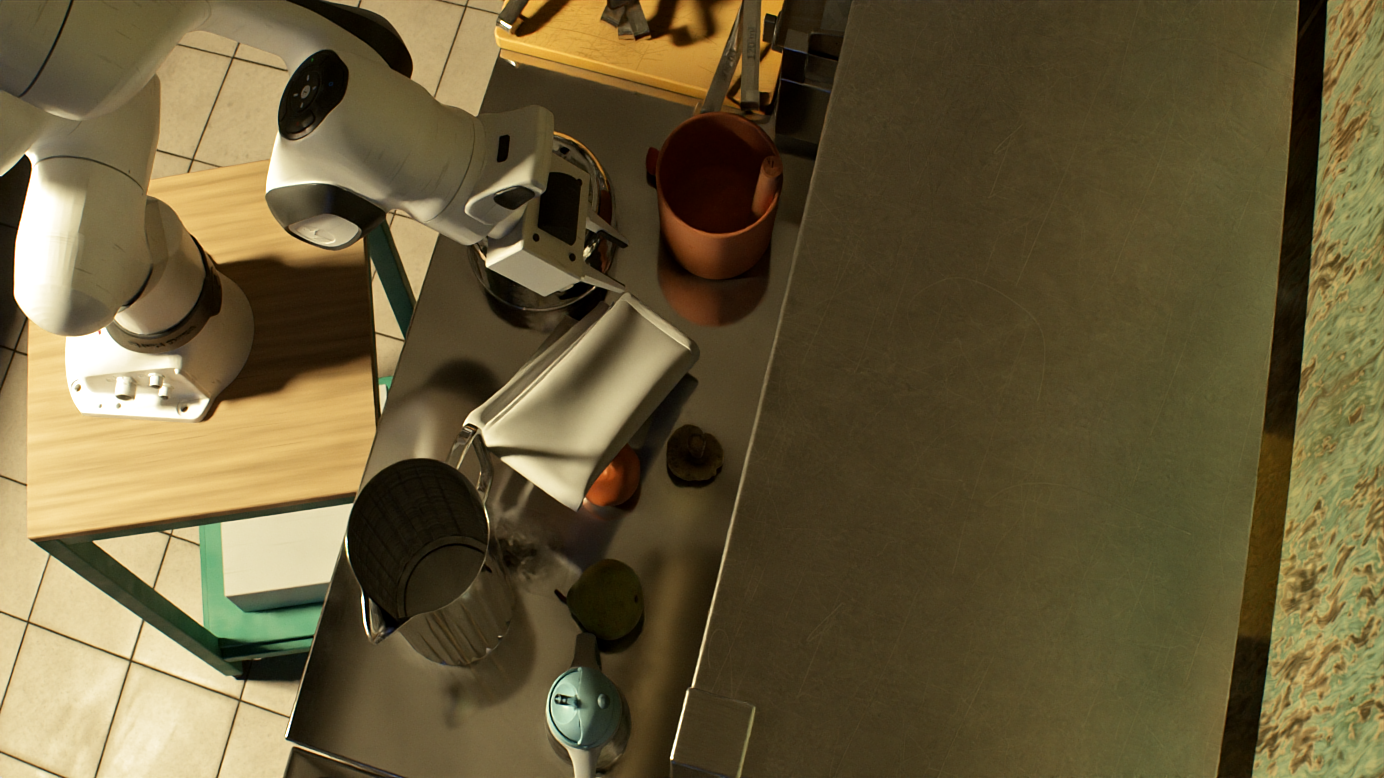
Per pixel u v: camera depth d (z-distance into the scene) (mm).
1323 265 854
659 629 1436
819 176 890
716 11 1637
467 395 1511
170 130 2576
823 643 800
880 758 780
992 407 844
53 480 1538
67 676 2260
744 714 785
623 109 1618
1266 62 923
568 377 1408
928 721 787
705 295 1549
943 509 825
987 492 828
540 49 1621
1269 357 857
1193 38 927
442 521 1411
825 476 830
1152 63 920
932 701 790
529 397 1381
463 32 2643
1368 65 836
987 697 791
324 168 1079
